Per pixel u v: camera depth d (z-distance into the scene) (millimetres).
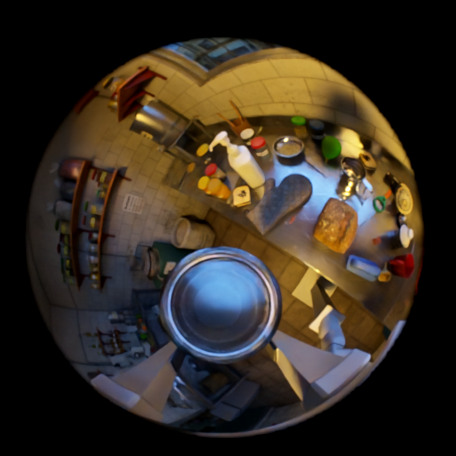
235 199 525
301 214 388
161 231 1534
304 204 383
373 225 200
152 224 1393
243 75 186
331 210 266
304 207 382
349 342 452
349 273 250
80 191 513
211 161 744
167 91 342
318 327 342
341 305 699
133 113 524
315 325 361
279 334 53
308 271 994
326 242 287
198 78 255
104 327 928
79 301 755
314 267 335
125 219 1102
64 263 538
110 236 1019
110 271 1159
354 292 220
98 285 887
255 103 367
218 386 784
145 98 383
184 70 171
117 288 1318
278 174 457
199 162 832
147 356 923
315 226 333
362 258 207
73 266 552
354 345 378
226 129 720
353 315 565
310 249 354
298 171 403
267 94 270
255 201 509
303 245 371
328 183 325
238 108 454
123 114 412
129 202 1051
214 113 569
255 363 1041
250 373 1014
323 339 224
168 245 1536
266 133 513
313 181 364
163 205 1381
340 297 732
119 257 1211
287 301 1068
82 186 523
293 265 1109
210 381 848
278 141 435
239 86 270
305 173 384
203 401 422
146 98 386
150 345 1038
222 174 592
